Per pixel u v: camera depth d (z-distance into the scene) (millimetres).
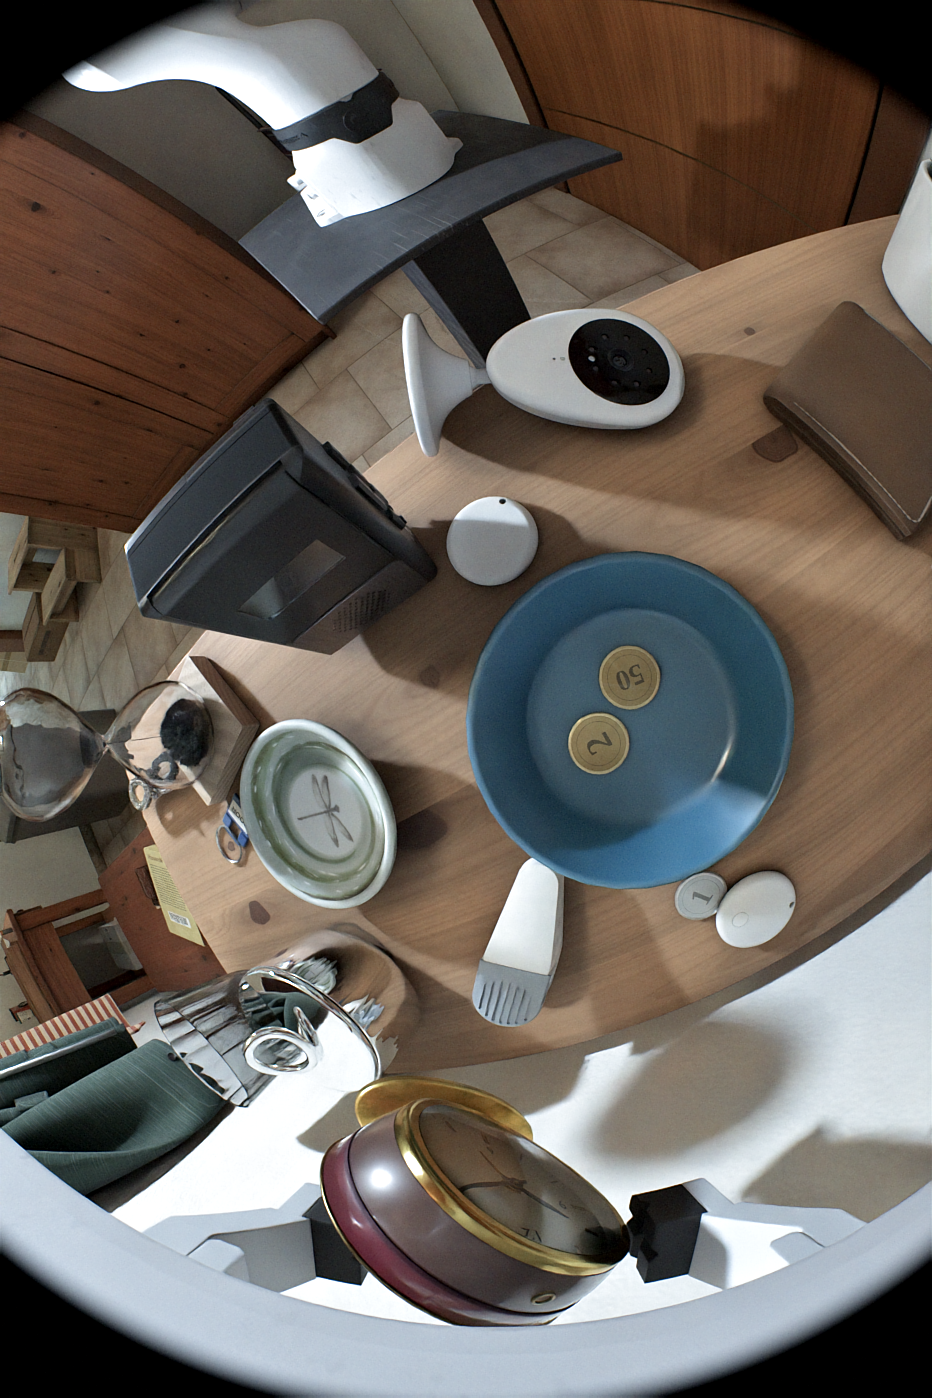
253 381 1135
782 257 135
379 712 228
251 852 265
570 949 200
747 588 170
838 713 157
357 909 239
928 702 137
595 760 188
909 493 121
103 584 1636
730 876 175
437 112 238
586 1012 198
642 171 543
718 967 175
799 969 163
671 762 179
